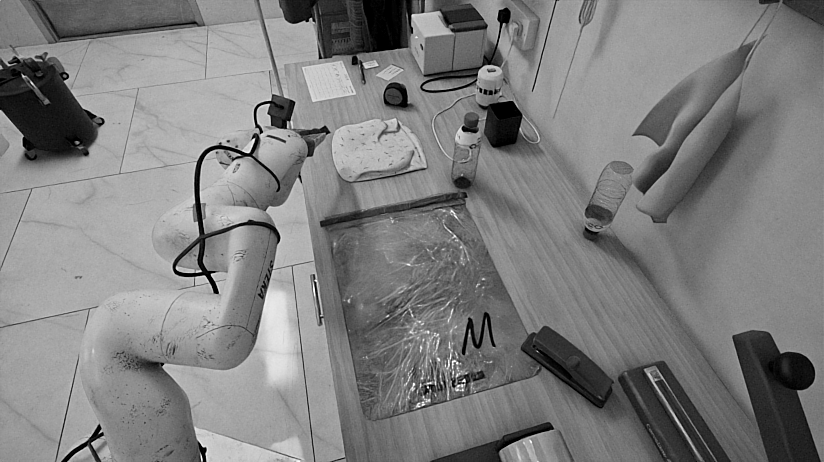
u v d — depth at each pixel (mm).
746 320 742
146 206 2055
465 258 963
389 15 1629
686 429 690
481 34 1362
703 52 718
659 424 707
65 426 1434
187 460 501
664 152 754
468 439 727
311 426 1440
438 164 1157
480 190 1097
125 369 456
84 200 2076
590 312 880
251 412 1467
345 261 955
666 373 761
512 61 1375
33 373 1545
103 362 444
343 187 1100
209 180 2169
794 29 581
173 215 511
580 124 1091
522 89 1349
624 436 732
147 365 484
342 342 835
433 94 1362
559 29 1096
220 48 2984
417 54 1438
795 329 662
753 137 665
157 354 466
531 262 957
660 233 898
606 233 1011
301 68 1451
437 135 1234
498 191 1095
